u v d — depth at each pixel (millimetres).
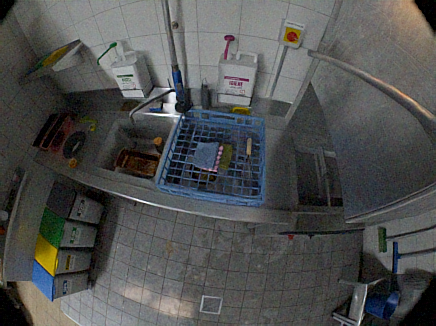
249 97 785
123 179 808
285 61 683
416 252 477
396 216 265
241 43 651
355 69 286
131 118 765
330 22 429
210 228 1485
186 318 1000
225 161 831
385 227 999
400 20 105
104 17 520
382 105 237
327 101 508
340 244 1309
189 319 996
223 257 1341
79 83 954
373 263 967
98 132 976
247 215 713
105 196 1606
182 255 1344
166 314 1009
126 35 638
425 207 177
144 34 640
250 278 1225
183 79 901
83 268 1041
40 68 547
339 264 1190
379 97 245
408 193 151
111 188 764
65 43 610
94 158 871
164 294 1125
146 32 630
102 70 852
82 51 695
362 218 272
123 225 1457
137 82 794
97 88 1008
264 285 1179
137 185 794
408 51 121
